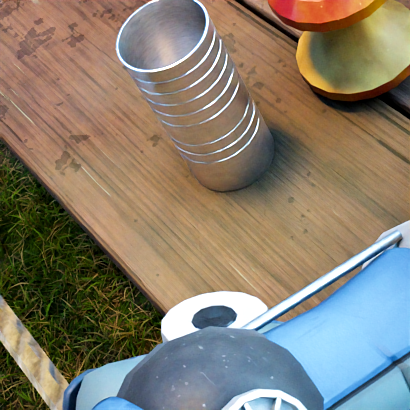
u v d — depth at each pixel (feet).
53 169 1.734
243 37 1.733
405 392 0.583
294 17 1.440
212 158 1.508
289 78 1.647
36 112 1.824
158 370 0.579
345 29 1.497
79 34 1.892
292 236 1.486
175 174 1.629
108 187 1.667
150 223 1.595
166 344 0.599
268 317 0.625
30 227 5.387
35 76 1.875
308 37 1.595
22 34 1.952
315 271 1.440
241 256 1.500
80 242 5.273
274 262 1.473
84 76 1.827
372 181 1.485
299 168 1.545
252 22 1.744
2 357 5.059
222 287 1.484
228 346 0.579
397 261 0.632
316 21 1.422
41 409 4.828
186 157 1.540
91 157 1.716
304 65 1.582
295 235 1.485
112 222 1.624
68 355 4.872
